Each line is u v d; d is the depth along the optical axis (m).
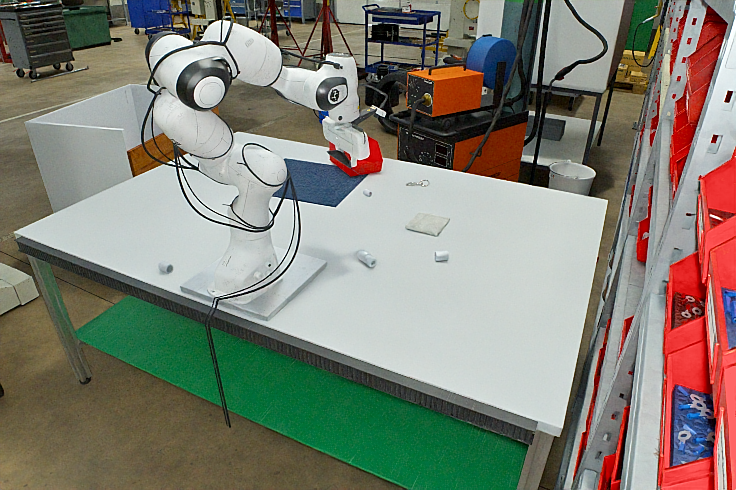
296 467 1.773
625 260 1.462
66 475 1.713
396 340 1.263
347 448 1.572
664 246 0.636
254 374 1.842
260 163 1.231
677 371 0.482
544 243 1.689
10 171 4.114
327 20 7.420
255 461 1.791
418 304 1.392
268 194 1.287
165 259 1.574
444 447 1.579
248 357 1.919
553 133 4.173
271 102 5.982
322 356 1.215
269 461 1.792
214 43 0.983
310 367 1.879
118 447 1.823
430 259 1.593
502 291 1.448
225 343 1.985
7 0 10.135
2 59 8.274
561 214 1.877
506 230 1.764
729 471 0.241
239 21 11.466
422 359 1.205
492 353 1.225
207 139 1.112
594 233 1.754
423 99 2.694
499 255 1.619
